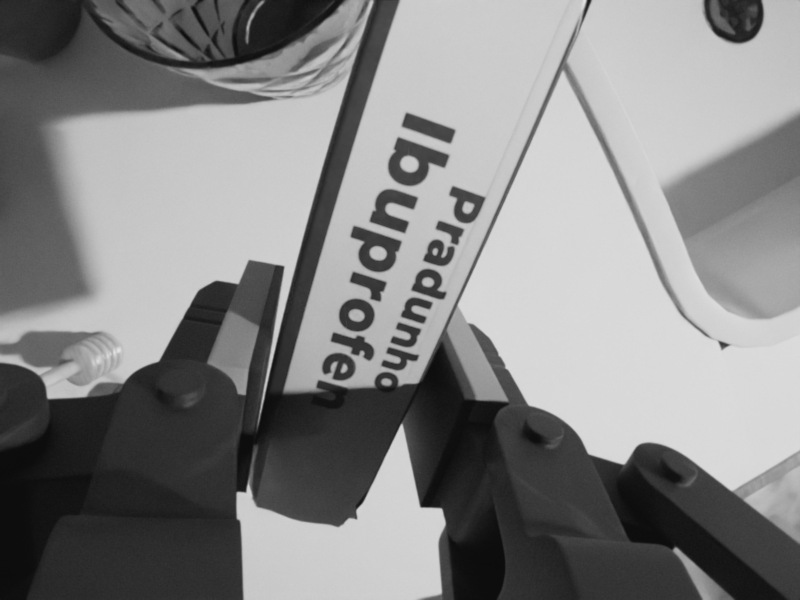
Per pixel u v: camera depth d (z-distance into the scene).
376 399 0.068
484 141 0.050
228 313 0.066
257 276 0.079
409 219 0.055
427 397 0.077
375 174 0.052
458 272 0.058
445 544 0.063
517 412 0.060
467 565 0.059
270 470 0.076
